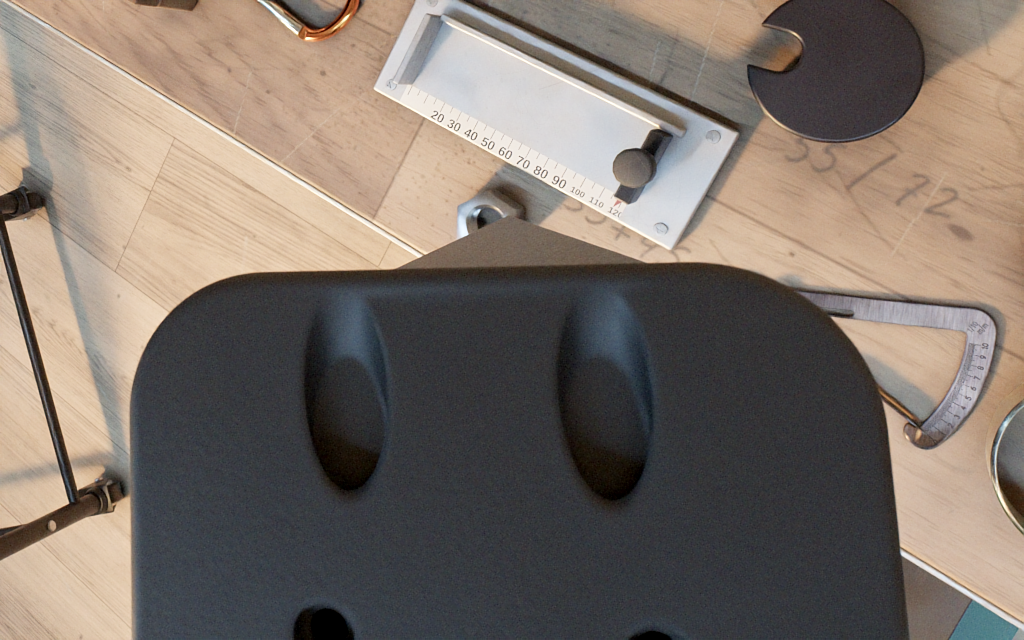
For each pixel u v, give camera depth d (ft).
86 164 5.883
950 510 1.489
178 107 2.244
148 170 5.655
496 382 0.226
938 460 1.500
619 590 0.212
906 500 1.520
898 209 1.535
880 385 1.543
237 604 0.237
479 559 0.222
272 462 0.239
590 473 0.223
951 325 1.490
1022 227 1.451
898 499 1.526
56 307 5.984
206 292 0.251
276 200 5.233
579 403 0.226
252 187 5.308
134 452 0.251
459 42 1.883
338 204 2.039
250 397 0.243
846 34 1.513
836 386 0.205
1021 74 1.455
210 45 2.197
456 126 1.882
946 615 3.051
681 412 0.214
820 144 1.594
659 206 1.696
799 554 0.202
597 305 0.224
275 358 0.243
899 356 1.530
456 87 1.885
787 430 0.207
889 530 0.198
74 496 5.351
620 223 1.752
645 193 1.708
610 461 0.222
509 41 1.834
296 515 0.236
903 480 1.523
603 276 0.223
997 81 1.471
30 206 5.901
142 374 0.253
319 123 2.059
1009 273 1.459
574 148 1.771
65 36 2.414
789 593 0.202
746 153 1.650
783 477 0.205
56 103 6.007
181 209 5.537
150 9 2.281
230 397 0.245
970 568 1.473
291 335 0.243
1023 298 1.449
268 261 5.252
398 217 1.967
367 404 0.241
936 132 1.511
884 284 1.543
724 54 1.670
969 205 1.487
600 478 0.222
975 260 1.481
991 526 1.461
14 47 6.186
